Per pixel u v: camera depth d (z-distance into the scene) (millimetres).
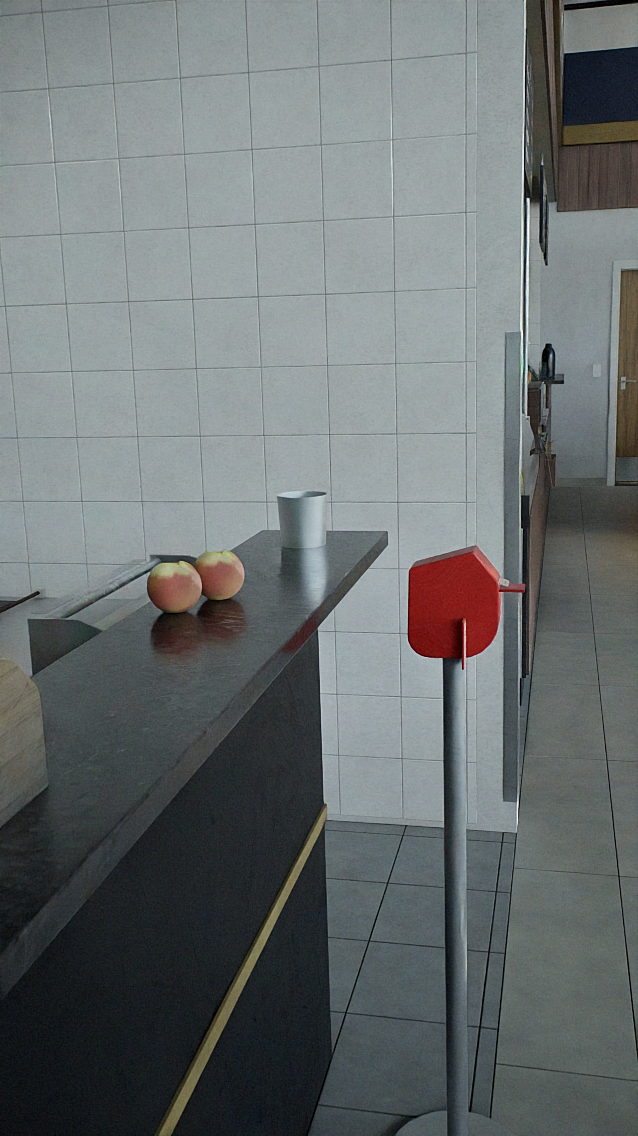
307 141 2998
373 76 2927
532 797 3539
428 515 3143
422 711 3272
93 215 3170
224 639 1311
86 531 3384
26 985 964
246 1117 1661
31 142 3165
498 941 2702
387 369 3081
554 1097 2149
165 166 3096
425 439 3099
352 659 3285
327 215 3028
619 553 7466
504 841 3235
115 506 3346
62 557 3421
